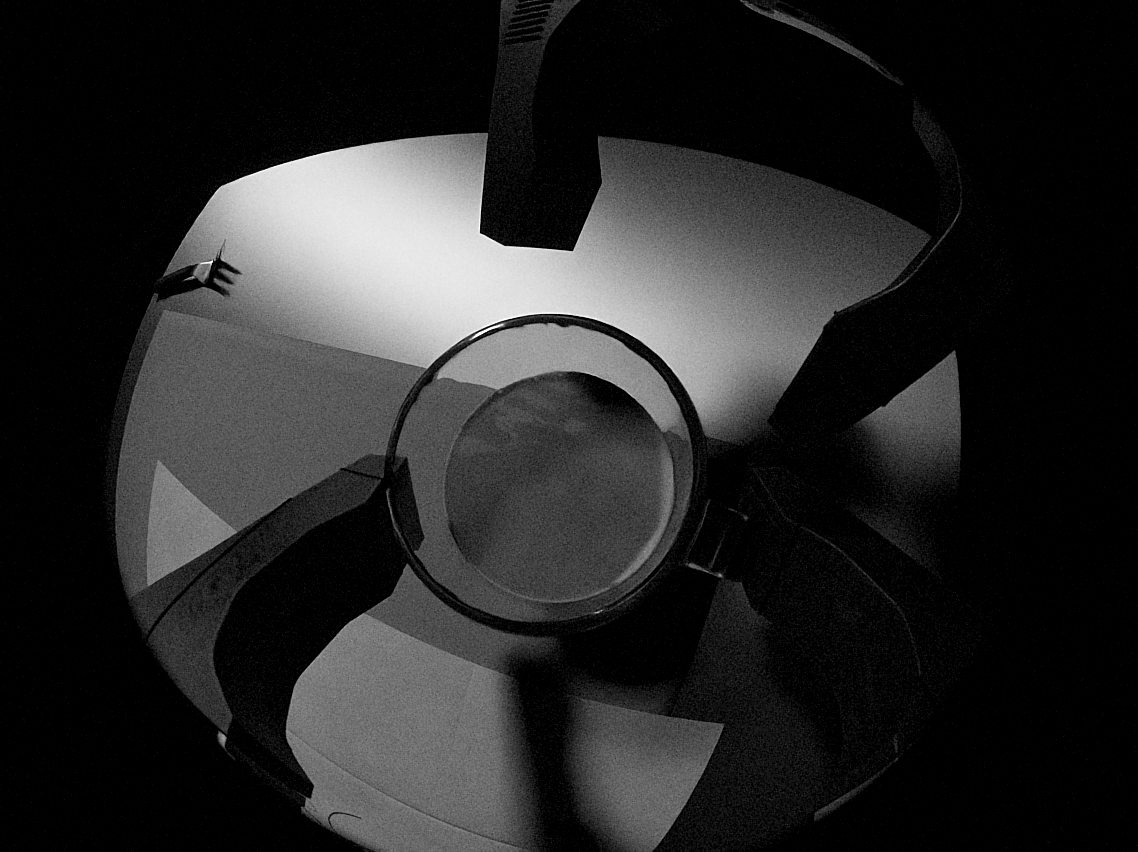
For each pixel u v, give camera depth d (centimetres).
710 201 17.2
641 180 18.2
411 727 11.9
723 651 11.6
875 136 135.0
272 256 21.4
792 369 14.2
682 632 12.1
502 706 11.9
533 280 17.0
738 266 15.9
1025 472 75.2
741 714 10.7
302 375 17.5
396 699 12.3
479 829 10.0
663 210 17.4
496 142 8.0
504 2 6.6
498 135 8.0
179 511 16.6
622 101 155.3
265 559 5.6
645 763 10.6
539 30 6.5
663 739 10.8
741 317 15.2
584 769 10.8
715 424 14.1
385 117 98.9
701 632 12.0
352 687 12.6
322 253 20.2
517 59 7.0
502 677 12.3
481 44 170.5
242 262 22.2
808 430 6.0
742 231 16.5
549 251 17.4
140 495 18.0
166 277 23.6
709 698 11.2
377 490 8.1
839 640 5.9
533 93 7.1
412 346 16.9
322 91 245.0
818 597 6.7
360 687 12.6
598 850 9.1
